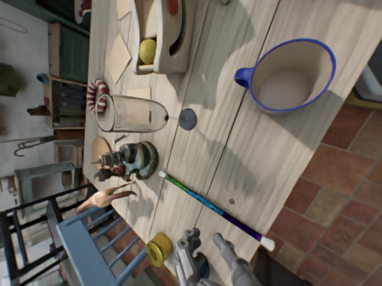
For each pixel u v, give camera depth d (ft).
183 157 1.233
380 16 0.581
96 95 2.005
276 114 0.686
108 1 1.622
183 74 1.148
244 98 0.906
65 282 5.879
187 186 1.240
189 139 1.178
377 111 2.105
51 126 6.115
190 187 1.223
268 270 2.807
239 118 0.935
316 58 0.534
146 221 1.633
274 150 0.840
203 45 1.026
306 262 2.787
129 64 1.522
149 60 0.893
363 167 2.239
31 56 5.637
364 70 1.624
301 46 0.521
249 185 0.942
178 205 1.323
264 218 0.910
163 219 1.462
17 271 3.885
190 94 1.129
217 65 0.983
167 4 0.797
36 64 5.824
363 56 0.616
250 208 0.953
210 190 1.114
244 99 0.907
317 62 0.546
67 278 5.900
